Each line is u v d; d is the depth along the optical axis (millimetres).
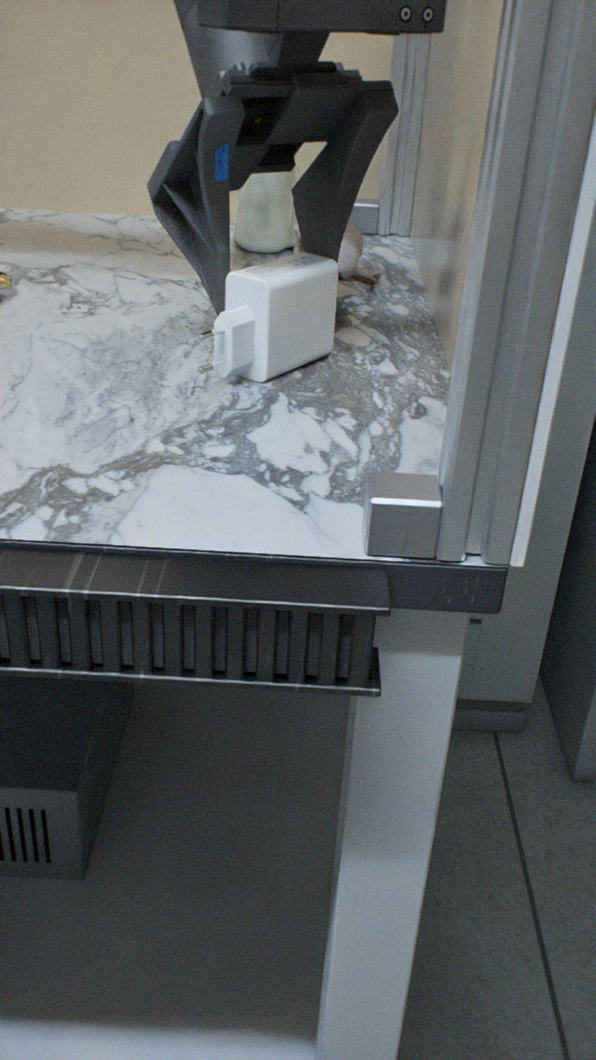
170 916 822
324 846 895
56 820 812
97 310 664
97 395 534
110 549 399
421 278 772
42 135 886
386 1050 580
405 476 404
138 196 910
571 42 303
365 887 510
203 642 384
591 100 309
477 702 1365
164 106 870
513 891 1150
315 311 573
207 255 557
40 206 918
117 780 955
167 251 809
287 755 996
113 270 751
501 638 1284
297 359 575
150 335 624
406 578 401
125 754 987
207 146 496
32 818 811
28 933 802
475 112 552
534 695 1467
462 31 624
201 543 402
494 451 379
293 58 499
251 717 1044
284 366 567
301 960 791
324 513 429
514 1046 984
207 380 561
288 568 394
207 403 532
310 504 436
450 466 377
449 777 1308
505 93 310
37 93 869
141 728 1021
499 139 317
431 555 397
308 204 590
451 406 384
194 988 765
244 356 548
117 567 389
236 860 876
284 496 442
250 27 442
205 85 537
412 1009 1013
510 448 370
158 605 380
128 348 601
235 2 434
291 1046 728
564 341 349
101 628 383
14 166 900
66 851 831
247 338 545
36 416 506
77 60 854
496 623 1273
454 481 378
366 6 464
